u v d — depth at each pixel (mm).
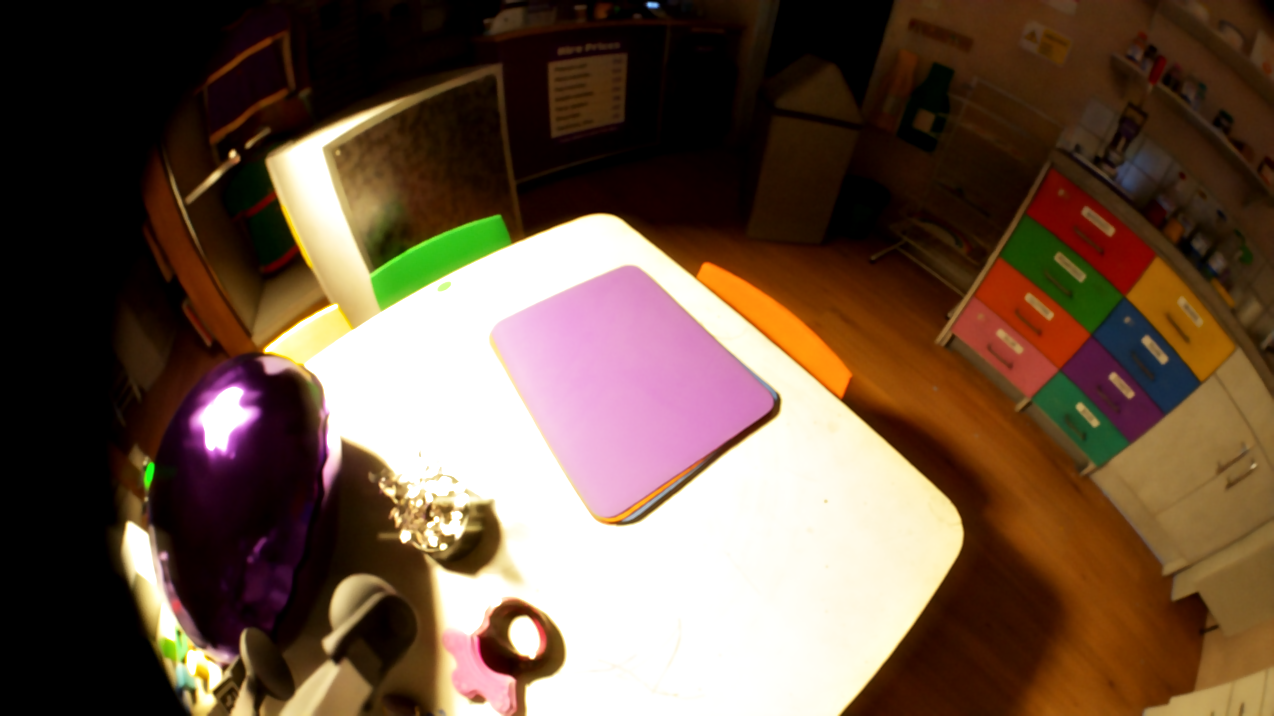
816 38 4370
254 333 824
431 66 2076
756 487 389
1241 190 526
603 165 1994
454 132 572
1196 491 798
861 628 317
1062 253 959
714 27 1667
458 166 633
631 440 386
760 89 1381
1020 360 1257
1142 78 601
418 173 534
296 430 176
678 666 275
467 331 439
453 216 688
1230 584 628
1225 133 433
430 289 471
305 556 150
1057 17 753
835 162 1432
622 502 347
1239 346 551
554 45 1220
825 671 289
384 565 253
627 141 1945
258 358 170
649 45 1539
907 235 1902
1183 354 738
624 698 249
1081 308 989
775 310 570
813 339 541
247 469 118
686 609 307
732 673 279
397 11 1280
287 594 124
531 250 553
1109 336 944
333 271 547
